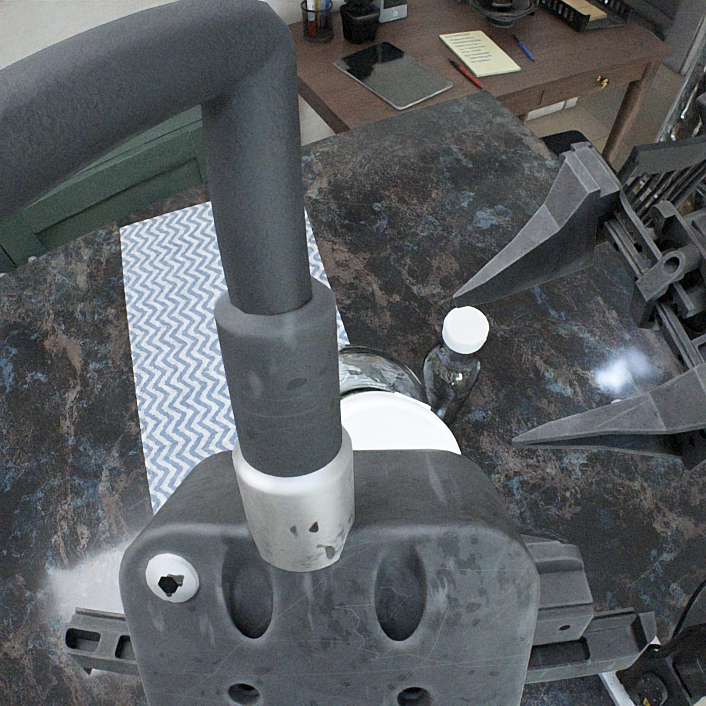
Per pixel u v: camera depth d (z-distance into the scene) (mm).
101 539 601
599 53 1263
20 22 942
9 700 501
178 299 749
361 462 71
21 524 607
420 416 131
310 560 51
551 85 1199
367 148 886
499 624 53
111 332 732
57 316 747
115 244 805
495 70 1186
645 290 200
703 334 196
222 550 53
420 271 766
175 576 52
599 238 238
